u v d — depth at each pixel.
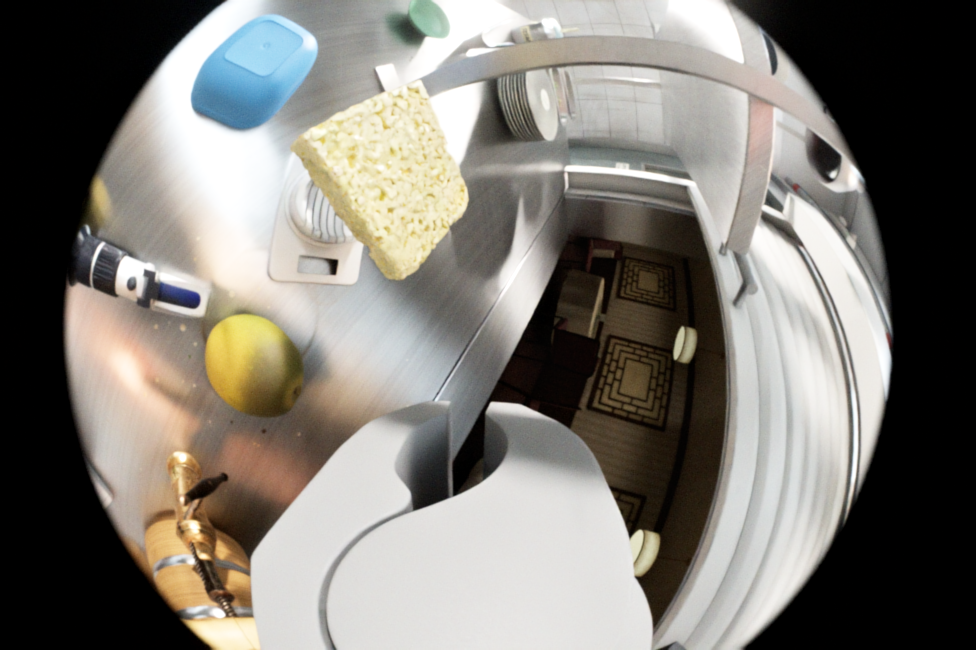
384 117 0.076
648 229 0.681
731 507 0.116
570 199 0.760
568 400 3.832
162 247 0.069
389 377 0.308
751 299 0.255
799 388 0.145
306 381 0.208
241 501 0.139
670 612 0.077
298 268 0.180
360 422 0.278
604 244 3.239
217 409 0.128
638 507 2.467
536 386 4.152
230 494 0.129
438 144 0.106
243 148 0.099
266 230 0.145
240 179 0.109
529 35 0.277
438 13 0.145
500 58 0.119
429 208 0.116
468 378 0.479
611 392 3.690
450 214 0.130
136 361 0.057
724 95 0.078
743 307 0.236
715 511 0.129
